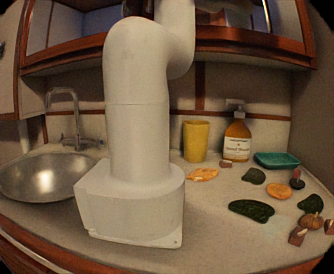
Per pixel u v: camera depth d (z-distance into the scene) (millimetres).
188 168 448
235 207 271
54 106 632
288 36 289
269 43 302
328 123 284
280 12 274
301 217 216
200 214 272
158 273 162
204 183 372
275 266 142
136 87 182
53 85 610
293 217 222
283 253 158
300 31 275
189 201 310
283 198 276
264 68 475
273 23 289
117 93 187
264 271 140
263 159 473
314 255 129
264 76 482
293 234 173
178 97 549
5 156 789
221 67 502
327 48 238
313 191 279
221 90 520
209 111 528
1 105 498
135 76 178
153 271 165
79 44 373
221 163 443
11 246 194
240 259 170
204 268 165
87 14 353
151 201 195
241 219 247
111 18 349
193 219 260
